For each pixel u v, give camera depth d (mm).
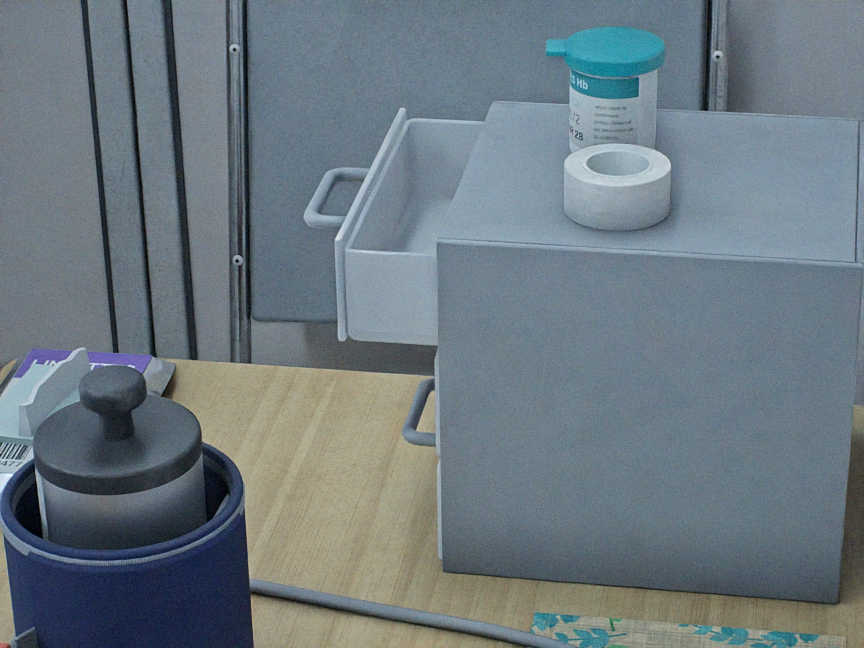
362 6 1765
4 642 1185
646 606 1206
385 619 1199
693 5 1745
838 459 1165
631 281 1139
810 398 1152
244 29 1779
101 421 1036
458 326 1166
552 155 1240
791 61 1820
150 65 1907
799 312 1131
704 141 1254
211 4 1880
